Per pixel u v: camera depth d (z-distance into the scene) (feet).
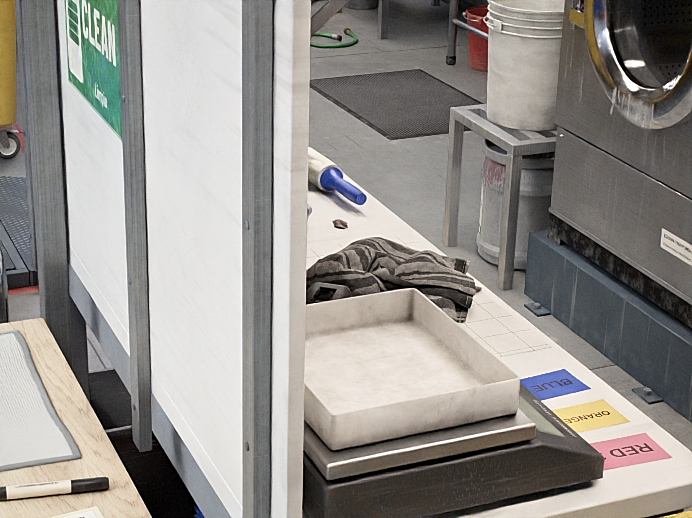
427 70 21.791
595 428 5.762
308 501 5.022
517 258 14.642
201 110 4.990
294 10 4.075
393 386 5.330
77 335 8.346
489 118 14.424
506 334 6.535
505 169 14.406
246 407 4.749
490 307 6.801
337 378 5.377
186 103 5.145
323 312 5.684
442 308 6.530
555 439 5.265
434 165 17.749
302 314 4.456
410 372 5.437
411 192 16.838
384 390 5.299
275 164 4.367
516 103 14.074
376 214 7.901
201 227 5.175
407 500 5.002
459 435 5.028
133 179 5.785
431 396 4.979
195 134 5.093
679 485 5.393
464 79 21.382
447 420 5.046
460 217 16.131
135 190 5.806
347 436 4.890
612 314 12.798
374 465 4.897
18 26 7.552
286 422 4.588
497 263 14.783
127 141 5.747
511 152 13.758
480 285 7.047
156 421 6.695
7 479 5.918
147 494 9.409
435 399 4.990
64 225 7.324
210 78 4.849
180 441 6.338
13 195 16.070
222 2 4.628
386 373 5.424
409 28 24.201
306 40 4.123
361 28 24.113
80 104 6.726
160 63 5.387
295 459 4.647
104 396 9.858
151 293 5.964
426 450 4.963
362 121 19.322
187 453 6.254
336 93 20.460
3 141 17.415
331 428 4.867
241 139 4.633
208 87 4.882
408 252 7.363
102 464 6.045
